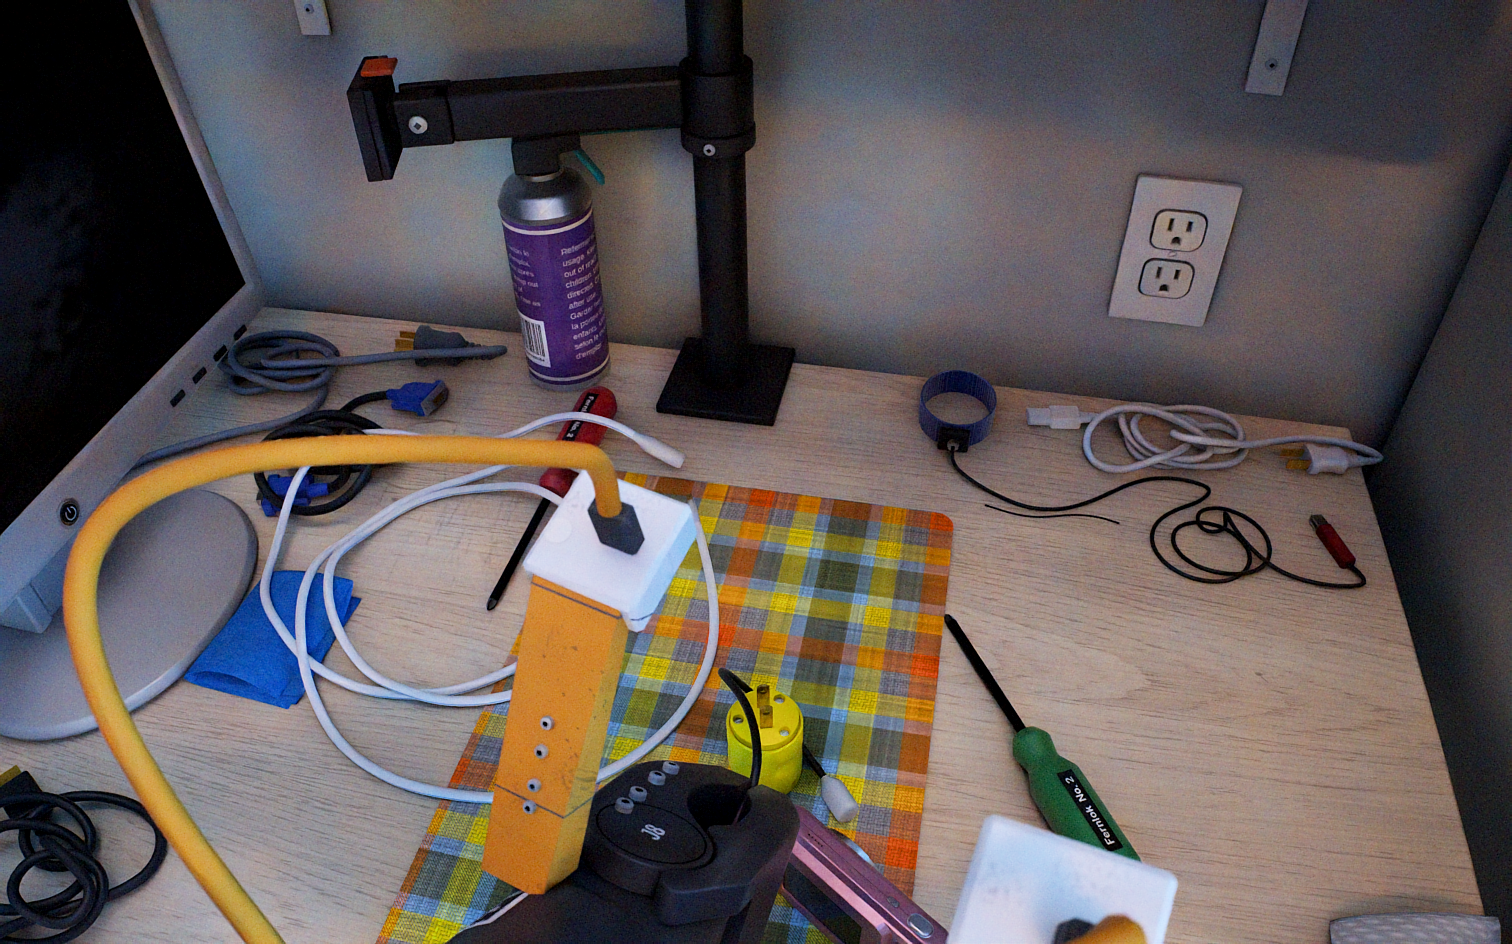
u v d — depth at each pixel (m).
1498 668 0.583
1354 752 0.577
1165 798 0.561
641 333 0.899
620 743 0.593
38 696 0.603
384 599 0.677
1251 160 0.696
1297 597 0.664
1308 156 0.685
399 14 0.754
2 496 0.570
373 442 0.240
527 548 0.709
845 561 0.693
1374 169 0.680
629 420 0.808
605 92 0.661
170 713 0.611
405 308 0.936
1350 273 0.731
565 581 0.293
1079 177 0.731
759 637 0.648
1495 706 0.580
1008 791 0.567
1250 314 0.769
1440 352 0.711
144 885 0.529
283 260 0.928
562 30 0.738
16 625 0.636
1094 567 0.687
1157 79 0.675
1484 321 0.652
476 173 0.830
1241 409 0.824
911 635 0.647
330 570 0.664
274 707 0.614
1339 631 0.642
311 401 0.833
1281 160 0.691
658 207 0.817
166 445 0.796
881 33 0.695
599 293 0.805
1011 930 0.189
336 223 0.890
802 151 0.762
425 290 0.918
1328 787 0.561
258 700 0.617
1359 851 0.532
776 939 0.507
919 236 0.787
